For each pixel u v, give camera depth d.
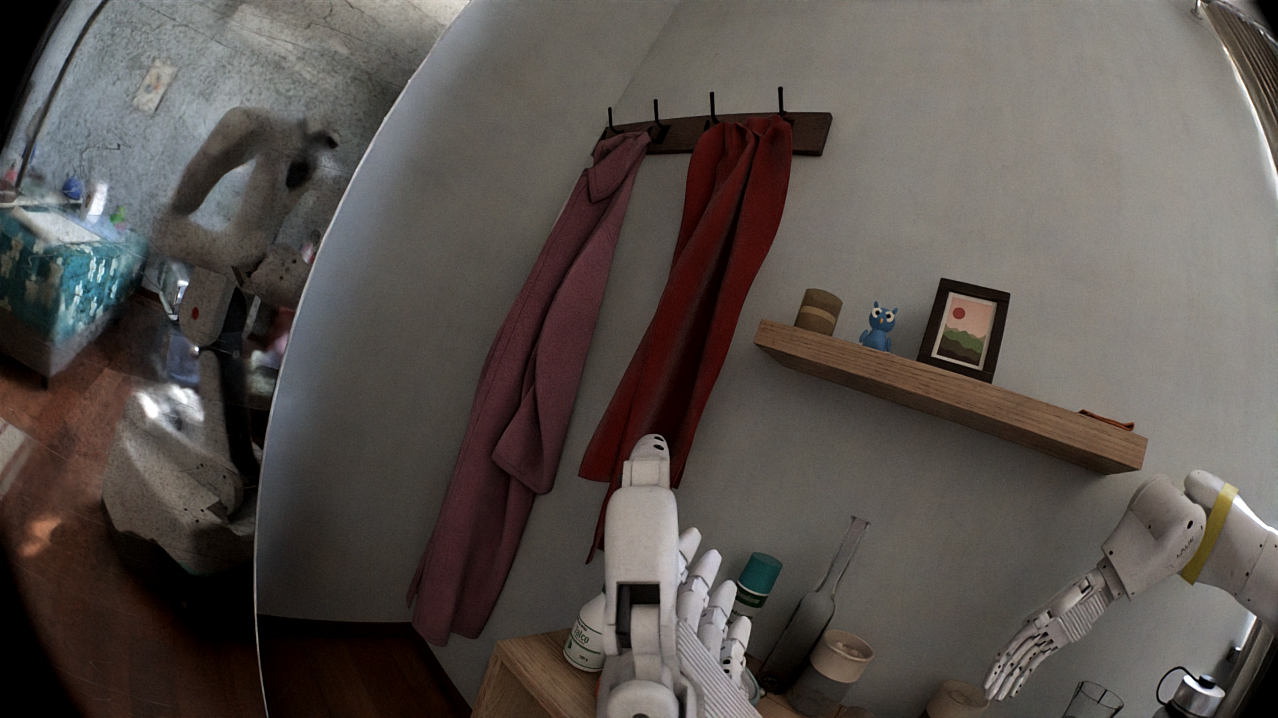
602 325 0.911
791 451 0.613
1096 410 0.361
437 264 0.931
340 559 0.855
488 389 0.809
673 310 0.655
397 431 0.943
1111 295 0.372
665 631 0.090
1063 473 0.372
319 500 0.801
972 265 0.520
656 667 0.090
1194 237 0.268
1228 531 0.105
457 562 0.758
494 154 0.954
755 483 0.629
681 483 0.700
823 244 0.675
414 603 1.049
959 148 0.564
